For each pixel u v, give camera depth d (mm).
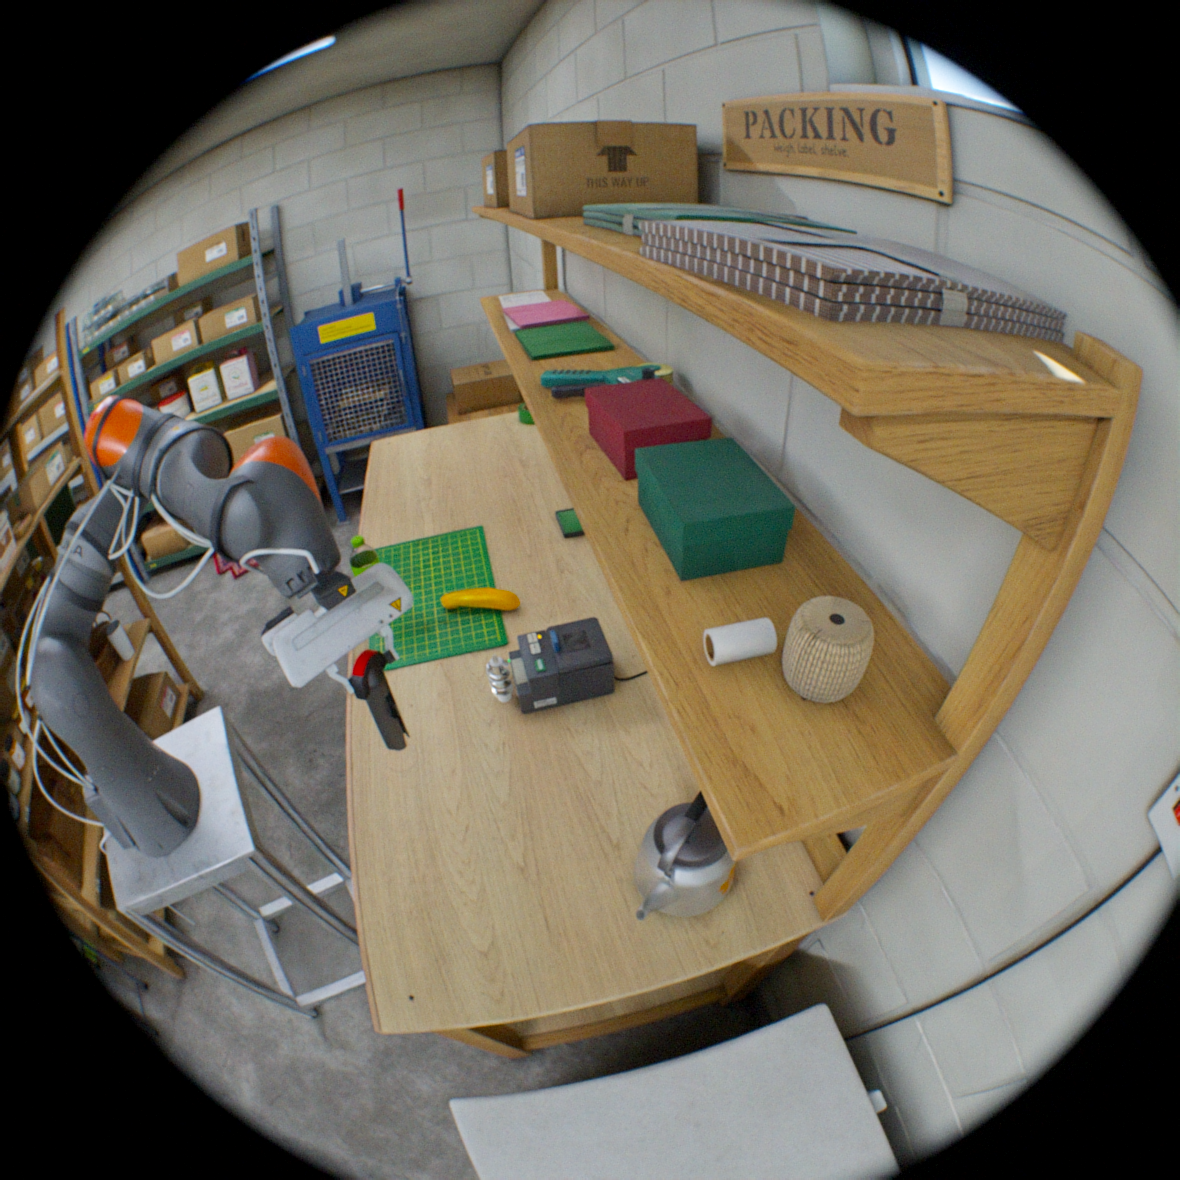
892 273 196
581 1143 512
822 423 659
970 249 344
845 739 458
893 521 574
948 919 540
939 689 490
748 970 1050
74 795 1080
